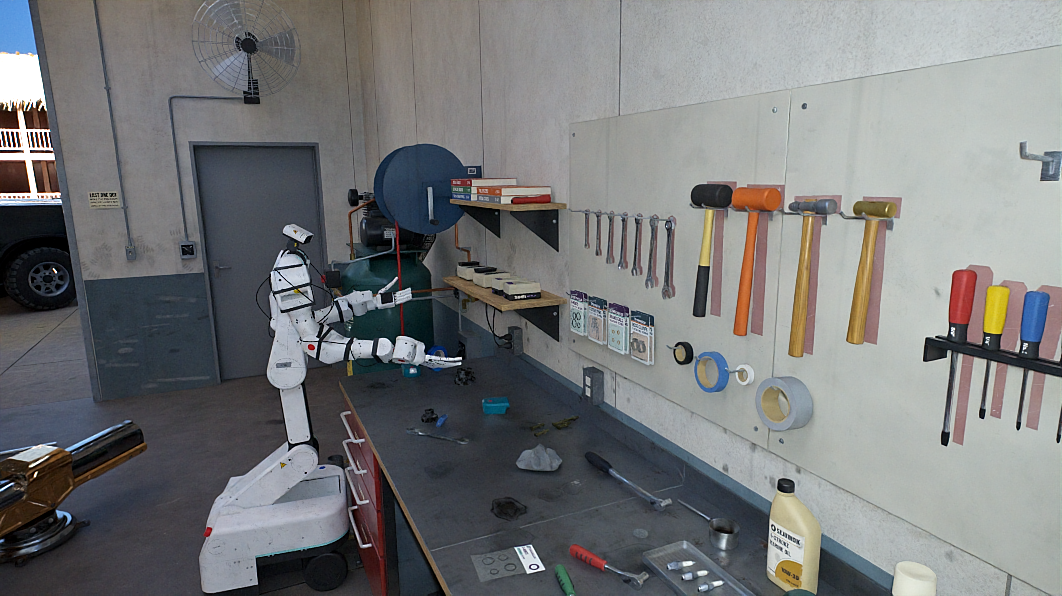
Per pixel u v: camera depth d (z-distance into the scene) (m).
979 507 1.084
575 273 2.306
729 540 1.528
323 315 3.022
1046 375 0.975
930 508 1.163
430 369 2.935
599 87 2.089
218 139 5.292
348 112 5.675
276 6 5.302
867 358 1.249
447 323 3.922
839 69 1.276
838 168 1.268
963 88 1.044
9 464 3.159
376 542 2.377
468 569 1.475
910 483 1.193
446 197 3.113
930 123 1.096
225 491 2.925
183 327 5.423
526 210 2.306
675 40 1.721
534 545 1.565
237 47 4.987
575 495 1.802
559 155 2.387
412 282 3.528
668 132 1.743
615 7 1.964
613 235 2.047
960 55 1.068
